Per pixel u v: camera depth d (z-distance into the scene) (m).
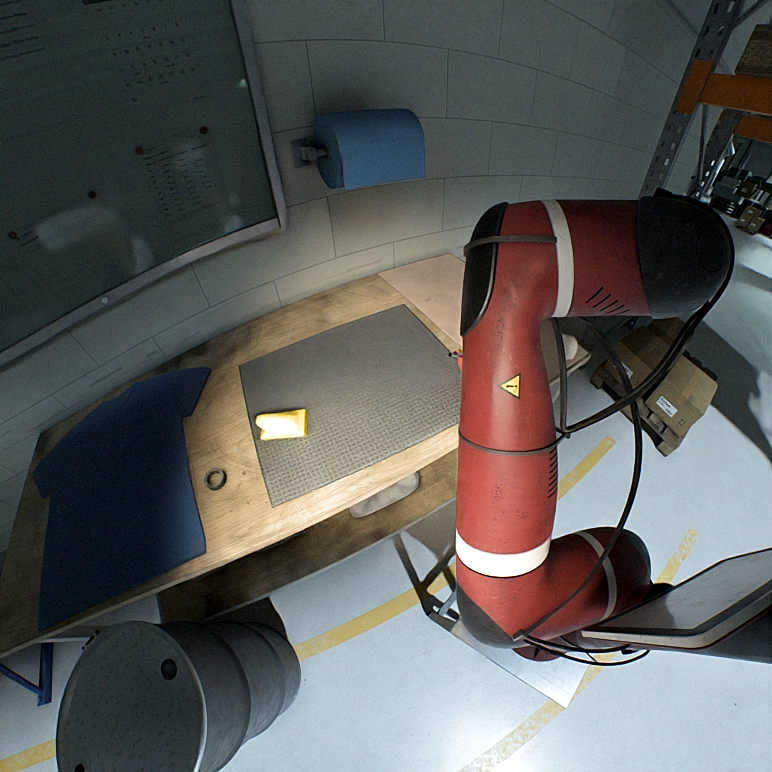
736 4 0.397
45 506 0.563
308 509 0.611
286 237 0.909
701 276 0.144
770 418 1.581
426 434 0.721
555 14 0.620
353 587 1.220
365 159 0.637
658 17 0.715
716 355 2.100
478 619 0.275
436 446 0.700
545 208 0.183
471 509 0.257
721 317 2.548
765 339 2.286
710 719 0.622
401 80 0.668
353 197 0.923
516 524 0.235
